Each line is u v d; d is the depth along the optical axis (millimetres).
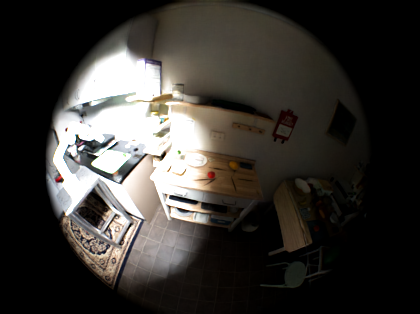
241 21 373
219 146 1063
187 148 1108
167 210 1143
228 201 866
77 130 425
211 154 1107
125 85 509
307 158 978
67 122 734
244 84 706
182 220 1360
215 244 1150
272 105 761
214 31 465
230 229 1249
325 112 651
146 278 647
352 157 788
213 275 828
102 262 552
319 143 845
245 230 1291
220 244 1155
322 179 1112
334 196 972
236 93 759
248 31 427
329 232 564
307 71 503
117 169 755
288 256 962
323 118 690
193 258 975
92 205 1096
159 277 705
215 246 1129
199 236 1215
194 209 1055
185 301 520
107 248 738
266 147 995
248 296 586
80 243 544
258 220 1306
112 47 302
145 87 520
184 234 1206
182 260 934
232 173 961
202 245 1123
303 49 388
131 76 522
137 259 800
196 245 1113
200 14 354
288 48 436
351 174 944
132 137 1116
